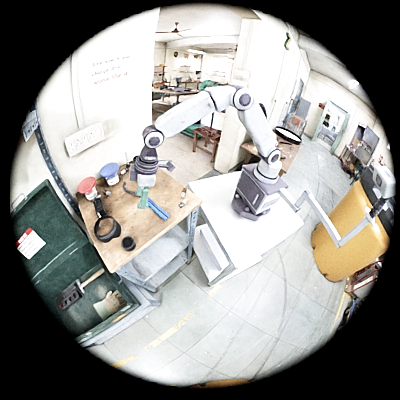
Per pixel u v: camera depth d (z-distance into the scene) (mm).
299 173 2509
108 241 417
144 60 425
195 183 882
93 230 448
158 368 477
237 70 1092
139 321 790
